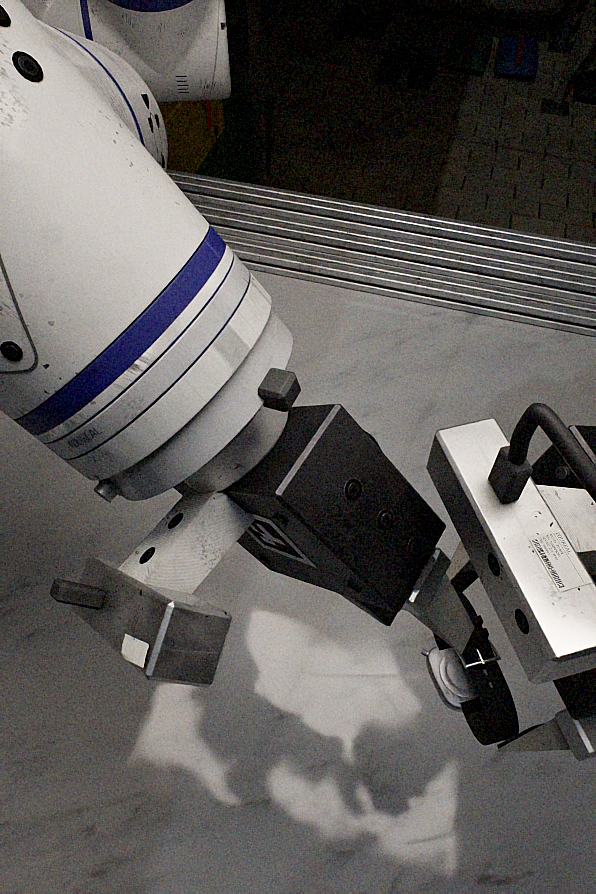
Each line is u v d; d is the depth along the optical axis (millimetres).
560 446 170
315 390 778
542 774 537
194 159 1750
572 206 2299
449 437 222
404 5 3048
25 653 591
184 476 205
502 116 2663
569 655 174
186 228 191
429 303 865
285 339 222
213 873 495
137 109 257
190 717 560
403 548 243
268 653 593
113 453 197
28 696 569
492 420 227
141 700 568
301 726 557
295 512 213
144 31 726
